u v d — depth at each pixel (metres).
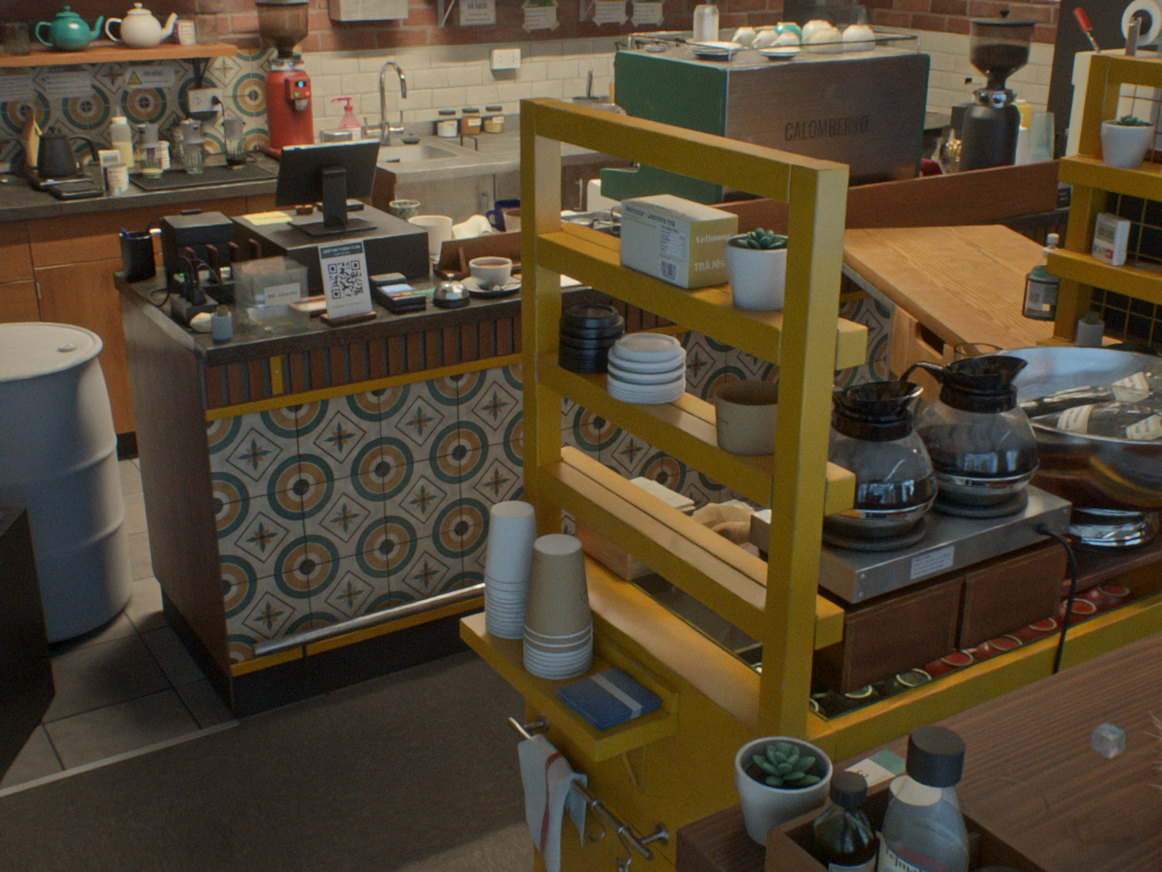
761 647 2.253
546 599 1.718
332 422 3.095
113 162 4.692
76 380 3.372
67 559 3.444
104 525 3.520
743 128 3.501
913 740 0.946
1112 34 4.624
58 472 3.363
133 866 2.720
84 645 3.523
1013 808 1.197
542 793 1.940
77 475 3.406
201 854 2.755
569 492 1.810
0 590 2.964
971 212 3.932
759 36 3.785
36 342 3.484
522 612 1.835
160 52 4.635
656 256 1.549
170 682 3.361
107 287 4.438
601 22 5.756
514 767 3.036
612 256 1.651
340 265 2.986
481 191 4.970
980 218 3.960
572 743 1.943
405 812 2.885
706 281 1.520
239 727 3.176
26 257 4.276
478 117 5.486
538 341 1.810
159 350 3.152
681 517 1.720
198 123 4.596
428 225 3.516
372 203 4.963
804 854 1.042
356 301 3.019
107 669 3.412
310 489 3.119
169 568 3.490
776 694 1.500
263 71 5.062
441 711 3.243
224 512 3.022
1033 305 2.447
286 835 2.812
